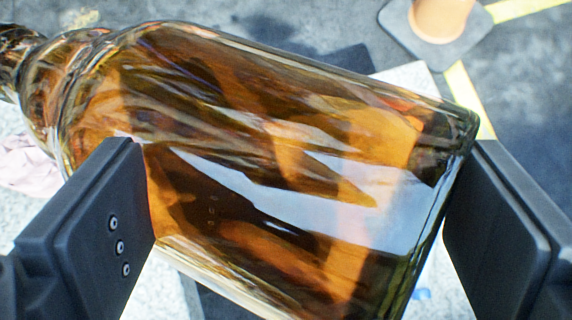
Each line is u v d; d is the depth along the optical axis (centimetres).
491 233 8.3
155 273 37.6
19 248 6.7
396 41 123.4
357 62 122.3
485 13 124.3
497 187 8.0
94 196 7.9
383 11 124.2
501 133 117.3
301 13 126.3
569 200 112.7
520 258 7.2
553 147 116.4
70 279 7.2
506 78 121.5
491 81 121.2
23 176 36.2
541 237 6.8
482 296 8.6
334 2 127.3
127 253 9.3
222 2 127.0
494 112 118.8
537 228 7.0
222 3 126.9
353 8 126.9
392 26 123.0
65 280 7.2
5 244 38.1
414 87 73.9
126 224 9.3
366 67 122.0
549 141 116.8
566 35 125.2
